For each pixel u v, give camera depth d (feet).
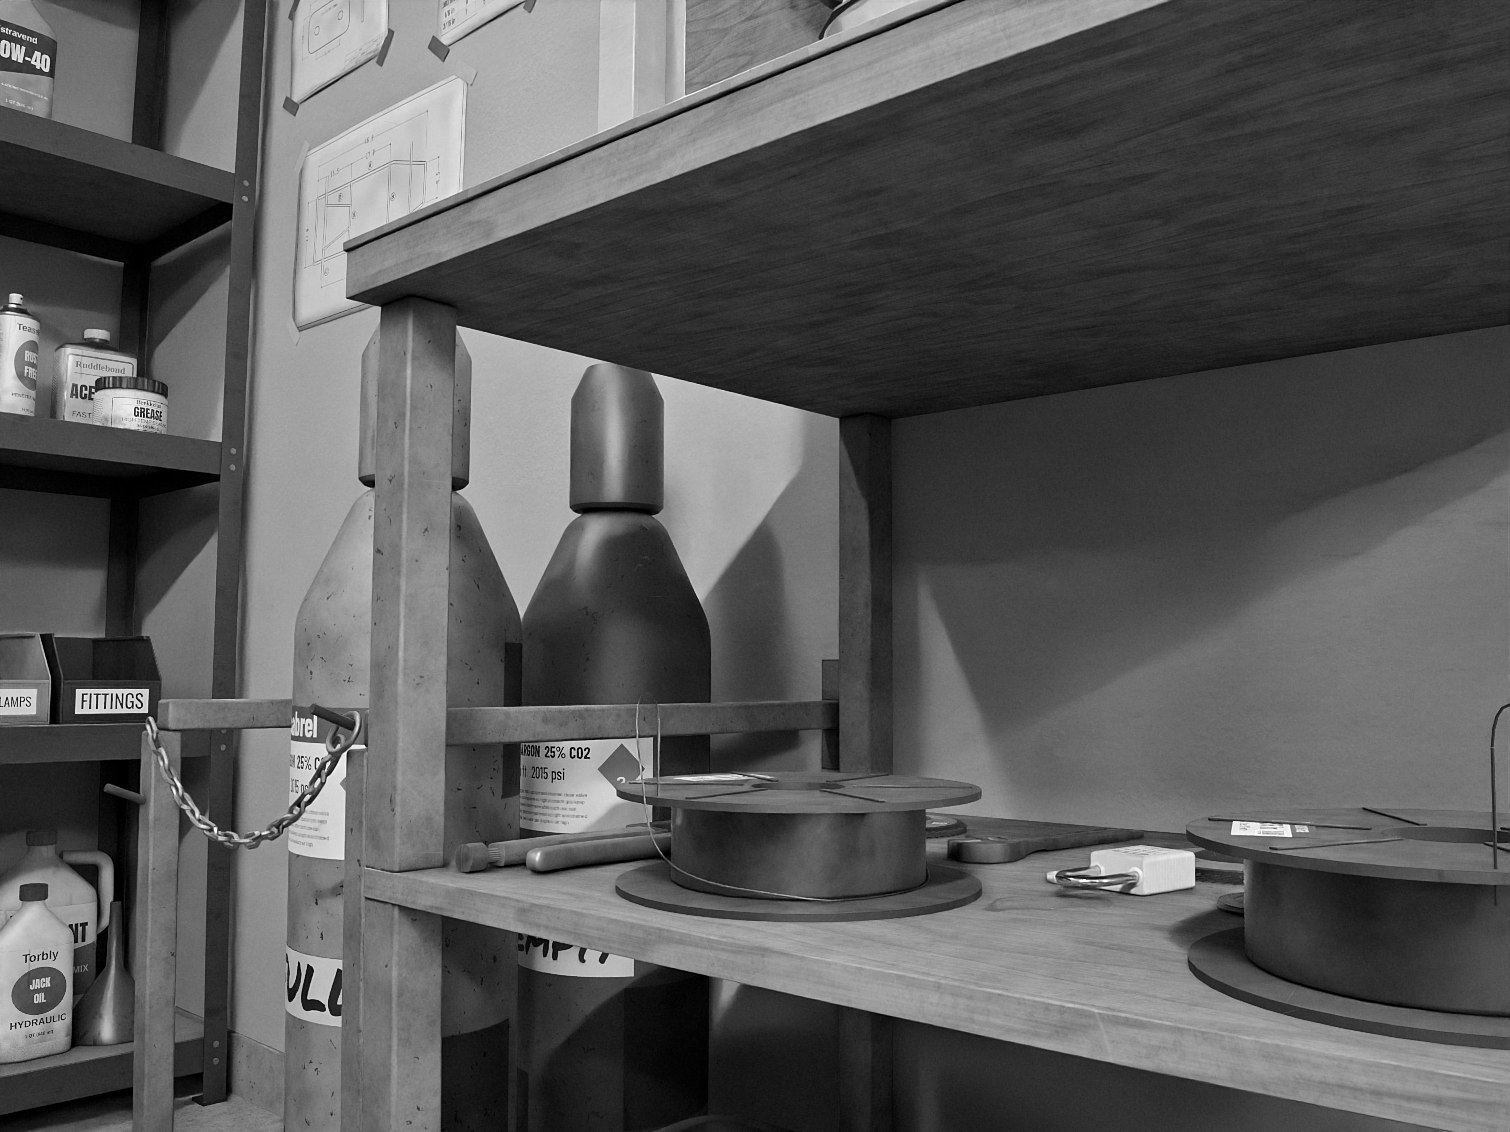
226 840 2.952
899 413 3.640
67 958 5.693
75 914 6.335
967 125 1.715
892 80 1.637
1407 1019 1.330
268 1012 5.978
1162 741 3.128
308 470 6.018
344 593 3.083
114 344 7.278
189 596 6.803
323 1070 2.978
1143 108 1.655
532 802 3.621
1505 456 2.652
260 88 6.423
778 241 2.189
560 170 2.088
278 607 6.132
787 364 3.067
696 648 3.720
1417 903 1.371
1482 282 2.365
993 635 3.469
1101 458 3.286
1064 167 1.855
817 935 1.855
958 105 1.654
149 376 7.353
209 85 7.081
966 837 2.694
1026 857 2.647
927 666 3.607
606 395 3.777
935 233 2.144
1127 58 1.518
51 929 5.647
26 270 6.928
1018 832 3.067
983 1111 3.393
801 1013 3.830
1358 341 2.805
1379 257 2.234
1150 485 3.191
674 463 4.346
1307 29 1.438
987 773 3.454
